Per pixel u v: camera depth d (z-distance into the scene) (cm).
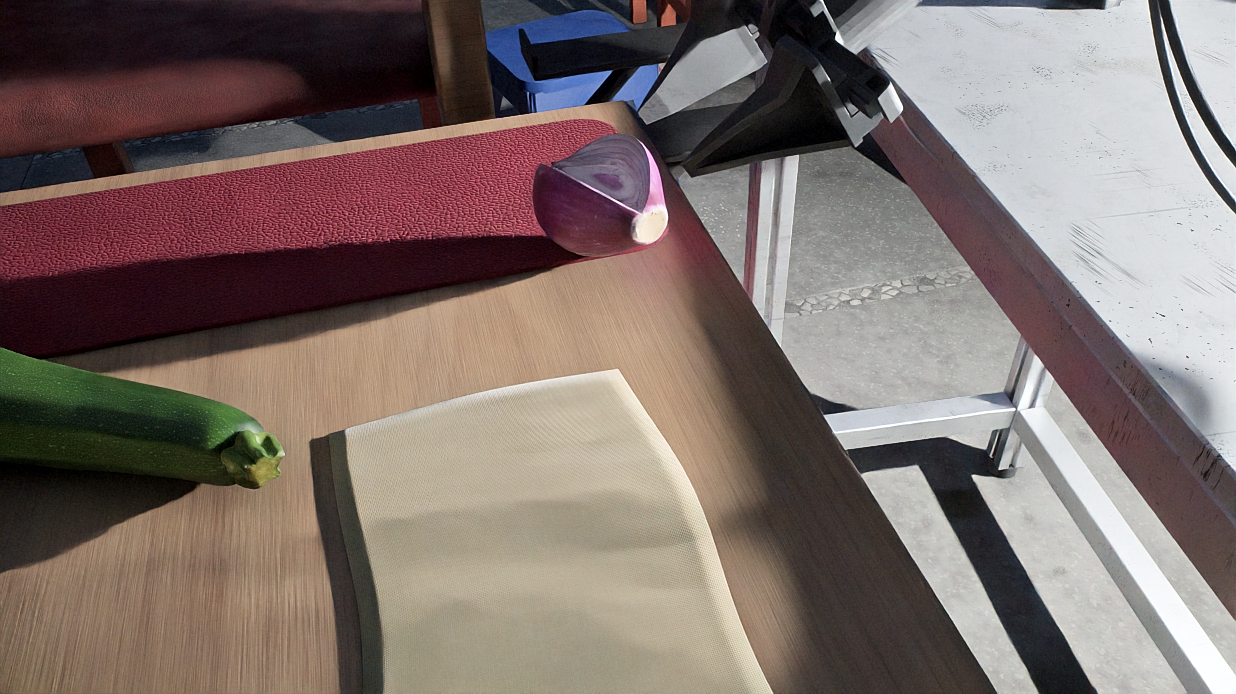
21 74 78.7
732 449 42.5
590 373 46.4
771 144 48.7
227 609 36.8
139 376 47.5
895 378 153.9
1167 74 42.4
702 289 51.6
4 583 38.0
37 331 50.0
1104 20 69.4
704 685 33.6
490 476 41.5
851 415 127.8
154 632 36.1
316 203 59.1
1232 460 36.5
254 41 82.6
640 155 51.0
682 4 227.5
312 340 49.2
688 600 36.3
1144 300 44.2
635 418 44.0
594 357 47.6
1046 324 48.1
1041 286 48.3
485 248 54.7
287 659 35.0
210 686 34.3
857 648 34.7
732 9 52.4
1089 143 55.6
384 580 37.4
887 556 37.8
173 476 40.7
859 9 47.2
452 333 49.4
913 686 33.5
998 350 158.4
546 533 39.0
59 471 42.7
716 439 43.0
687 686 33.6
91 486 41.9
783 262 106.3
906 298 169.9
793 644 34.9
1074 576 123.8
